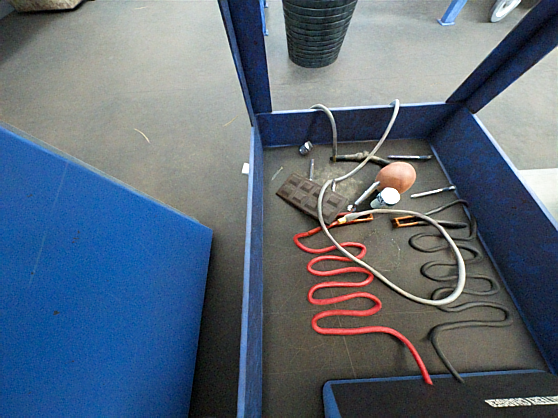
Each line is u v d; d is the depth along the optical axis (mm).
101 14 912
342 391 154
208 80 638
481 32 737
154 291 193
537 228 183
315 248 236
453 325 191
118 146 509
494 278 215
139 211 180
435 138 298
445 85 592
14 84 657
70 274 120
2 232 93
